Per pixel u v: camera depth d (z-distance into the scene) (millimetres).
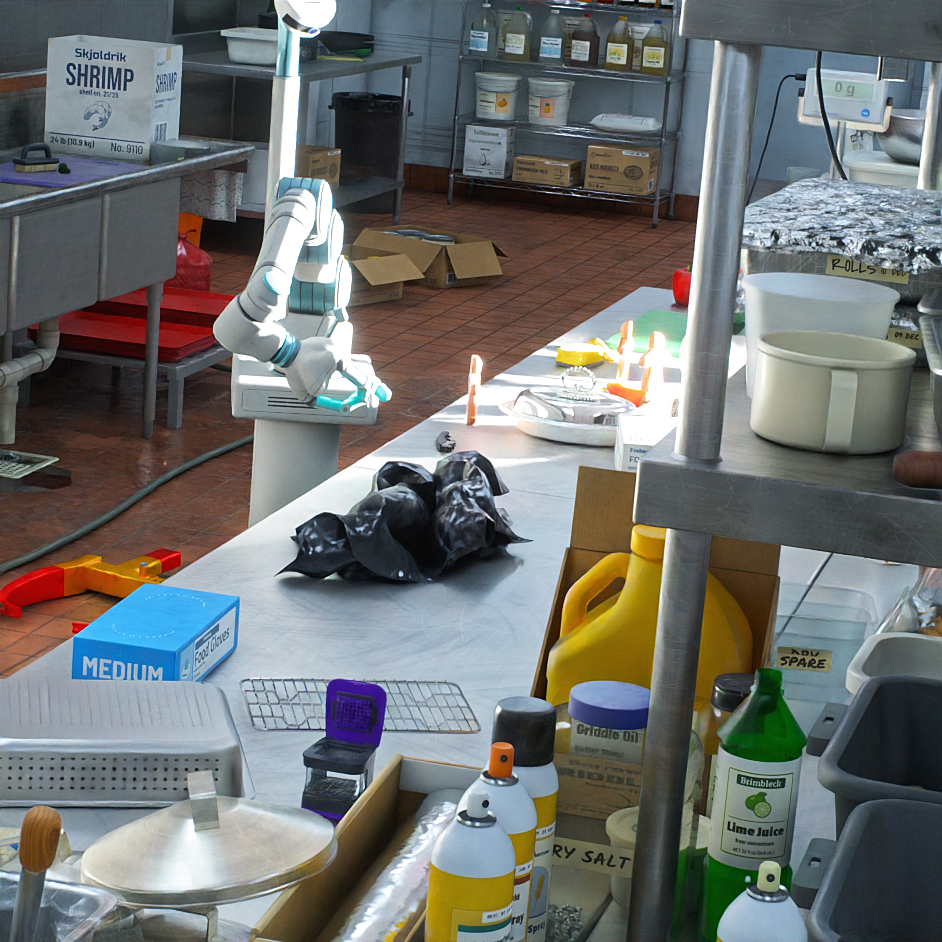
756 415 2335
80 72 8460
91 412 8669
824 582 3846
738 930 2014
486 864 2113
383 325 10686
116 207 7742
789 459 2263
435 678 3252
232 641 3281
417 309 11125
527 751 2299
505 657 3361
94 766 2738
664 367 5419
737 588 2924
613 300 11764
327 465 5083
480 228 13711
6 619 6350
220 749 2766
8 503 7430
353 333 10457
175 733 2785
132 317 8974
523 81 14751
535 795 2304
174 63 8574
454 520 3720
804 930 2026
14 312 7171
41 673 3150
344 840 2398
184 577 3606
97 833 2663
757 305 2736
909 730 2827
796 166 14516
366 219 13705
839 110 7752
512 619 3532
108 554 6990
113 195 7708
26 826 1936
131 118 8449
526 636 3459
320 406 4431
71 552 6981
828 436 2262
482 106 14466
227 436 8480
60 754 2729
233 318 4327
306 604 3524
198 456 8078
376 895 2294
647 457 2227
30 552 6866
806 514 2184
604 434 4610
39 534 7132
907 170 8009
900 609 3465
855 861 2315
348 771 2731
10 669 5978
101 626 3121
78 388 9023
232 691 3140
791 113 14464
